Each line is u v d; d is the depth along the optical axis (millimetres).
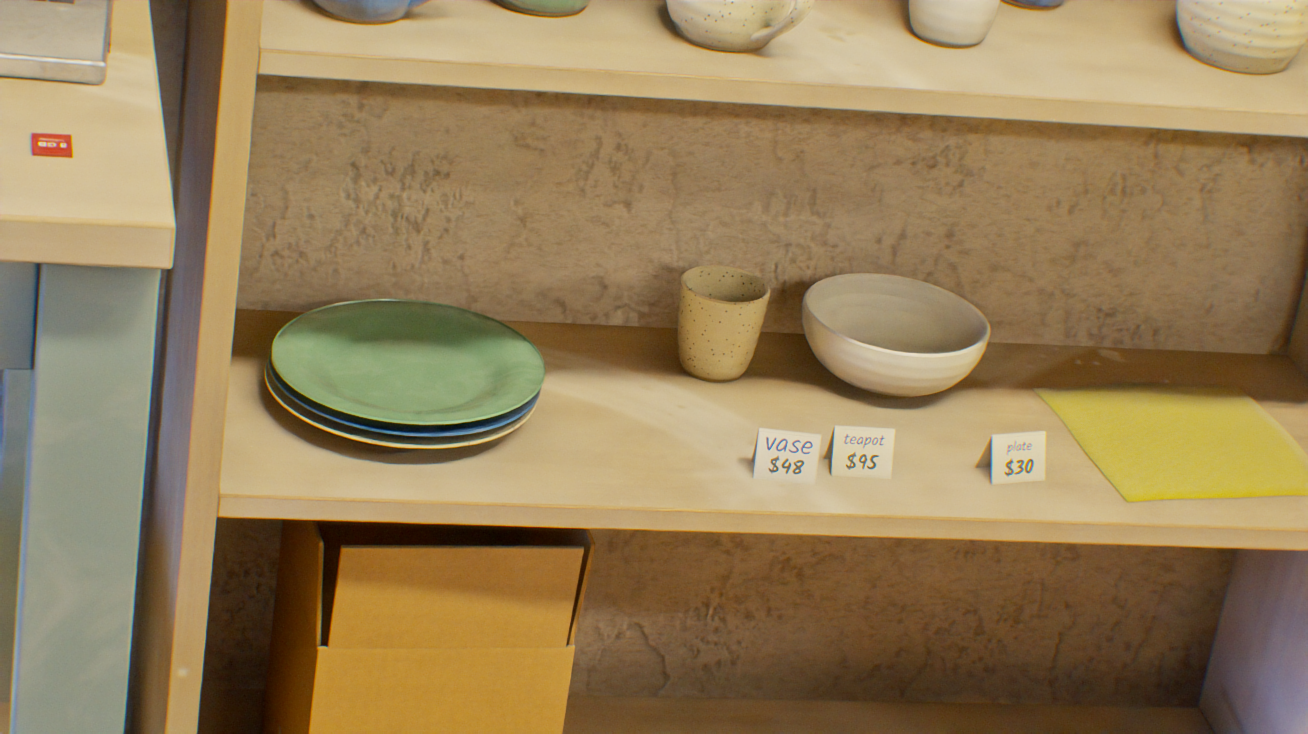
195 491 2355
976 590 2953
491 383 2520
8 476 2609
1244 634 2925
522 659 2546
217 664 2849
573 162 2685
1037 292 2820
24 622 1960
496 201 2689
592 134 2676
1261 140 2789
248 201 2650
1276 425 2715
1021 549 2941
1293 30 2416
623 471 2484
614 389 2613
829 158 2725
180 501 2394
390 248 2692
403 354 2553
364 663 2514
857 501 2491
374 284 2705
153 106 1986
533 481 2450
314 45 2232
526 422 2538
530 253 2717
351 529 2697
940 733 2914
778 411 2616
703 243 2741
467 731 2566
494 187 2683
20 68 1992
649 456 2513
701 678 2945
